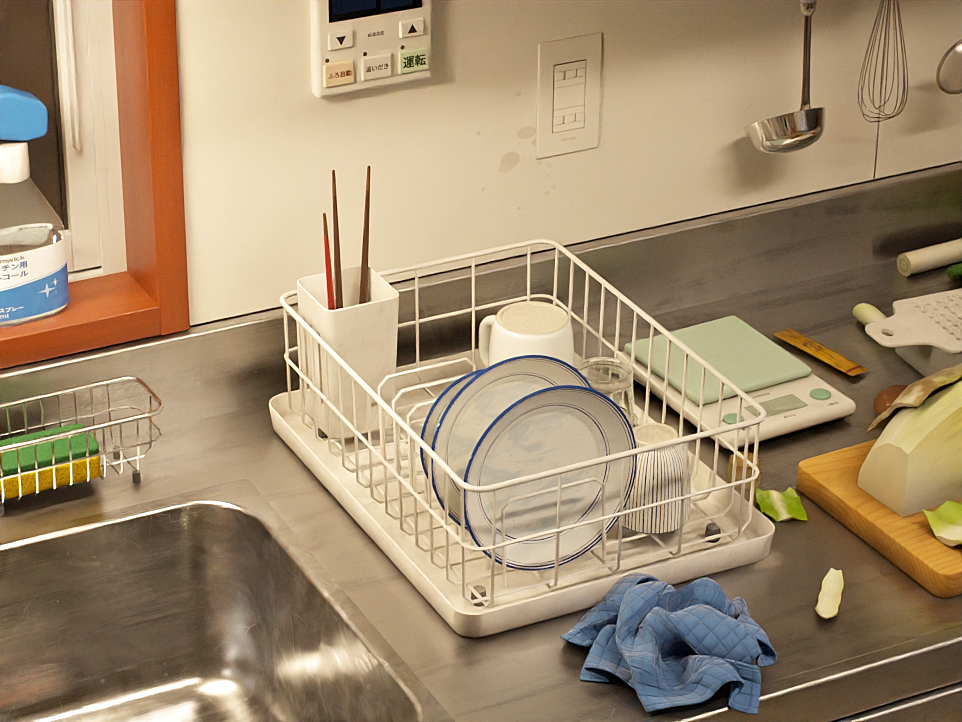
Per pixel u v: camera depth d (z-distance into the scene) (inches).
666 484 91.37
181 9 94.03
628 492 90.42
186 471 97.45
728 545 92.91
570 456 89.65
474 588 89.41
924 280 111.52
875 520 92.73
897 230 112.60
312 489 96.36
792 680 85.68
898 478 92.59
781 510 94.84
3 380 96.39
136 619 96.45
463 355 103.32
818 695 85.90
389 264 102.55
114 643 96.44
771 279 110.63
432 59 99.09
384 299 95.88
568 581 90.84
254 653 97.37
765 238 109.55
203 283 99.18
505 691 85.35
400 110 99.84
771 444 99.37
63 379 97.49
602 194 105.69
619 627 85.87
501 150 102.64
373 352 96.67
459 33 99.58
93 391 98.28
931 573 90.14
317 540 93.31
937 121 111.89
